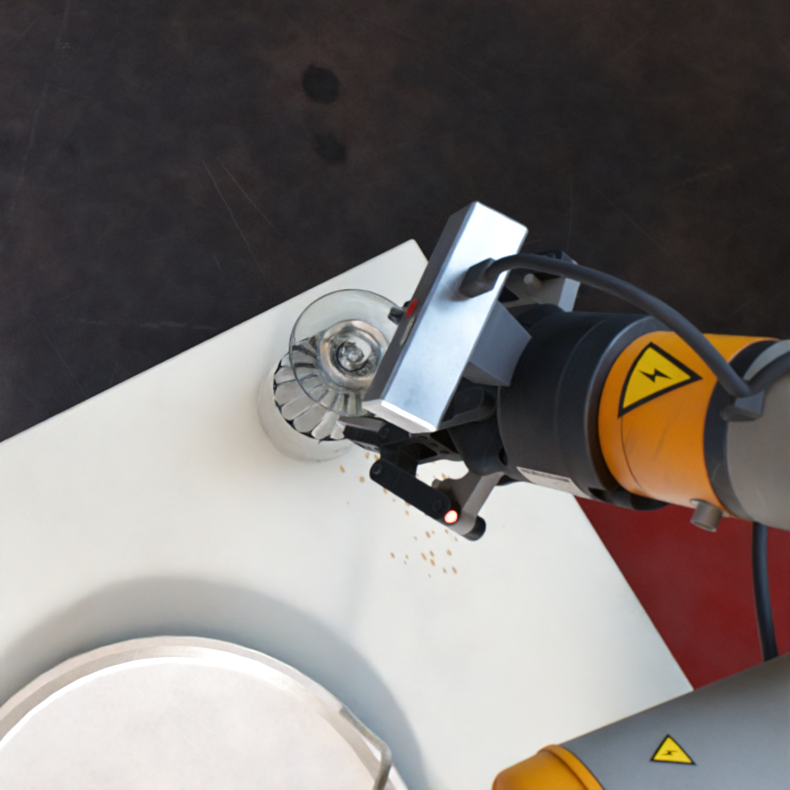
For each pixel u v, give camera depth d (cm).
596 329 36.4
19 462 64.0
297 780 58.3
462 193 148.7
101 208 148.7
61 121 152.8
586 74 154.0
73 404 140.4
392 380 36.1
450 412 42.9
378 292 66.9
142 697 59.7
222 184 149.6
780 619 83.8
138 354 142.3
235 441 64.2
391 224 147.4
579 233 146.7
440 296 36.7
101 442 64.3
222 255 146.4
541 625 60.8
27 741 59.0
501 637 60.7
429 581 61.6
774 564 85.0
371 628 60.9
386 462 45.4
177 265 146.0
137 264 146.1
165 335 143.1
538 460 37.5
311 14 157.6
